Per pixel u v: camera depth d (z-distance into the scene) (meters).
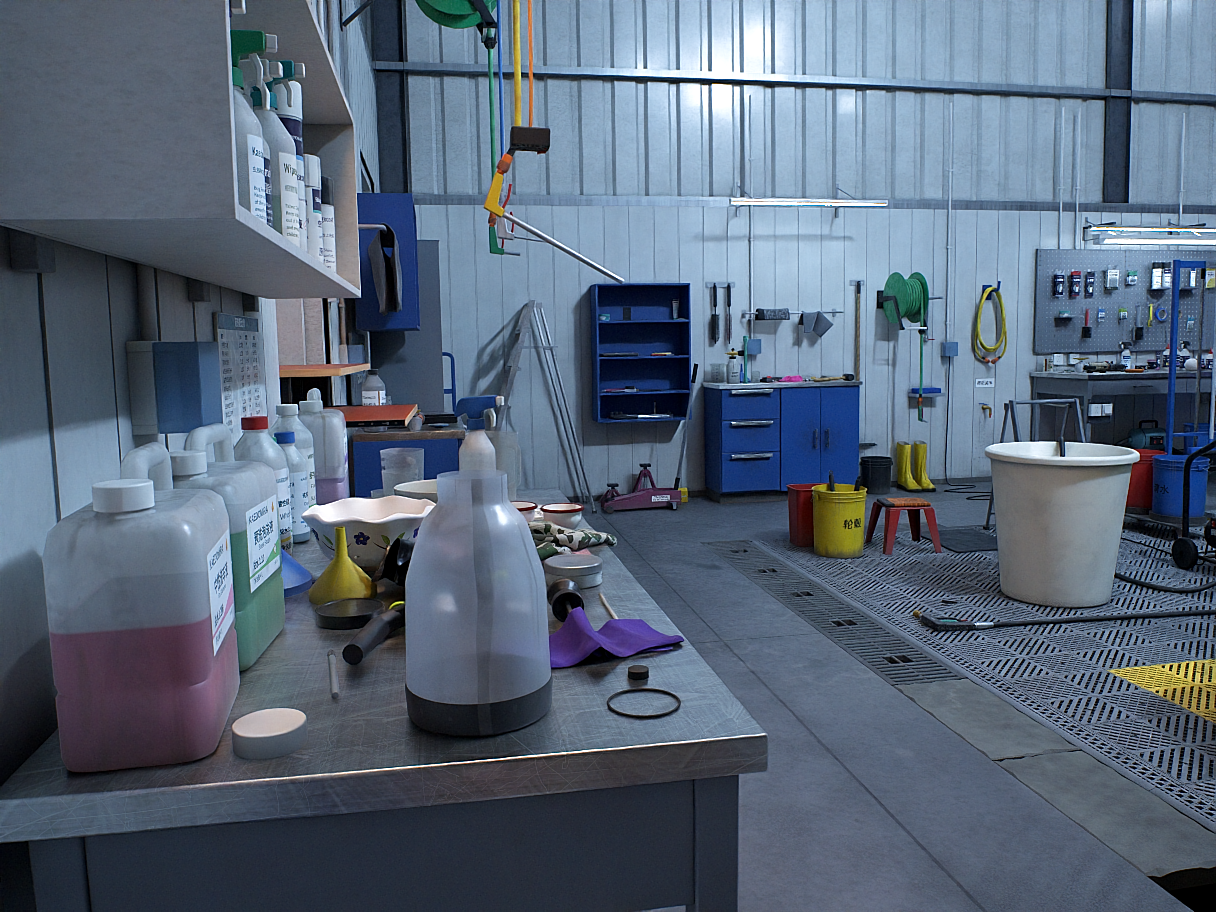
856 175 7.232
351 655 0.970
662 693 0.880
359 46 5.032
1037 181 7.476
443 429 3.503
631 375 6.968
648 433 7.045
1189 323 7.693
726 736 0.781
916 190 7.332
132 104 0.719
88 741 0.719
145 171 0.726
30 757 0.757
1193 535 5.407
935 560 4.950
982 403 7.453
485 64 6.561
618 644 1.011
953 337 7.406
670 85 6.907
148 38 0.716
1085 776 2.476
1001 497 4.162
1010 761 2.579
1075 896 1.939
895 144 7.235
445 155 6.656
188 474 0.931
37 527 0.843
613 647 1.000
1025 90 7.296
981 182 7.392
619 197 6.817
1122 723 2.808
